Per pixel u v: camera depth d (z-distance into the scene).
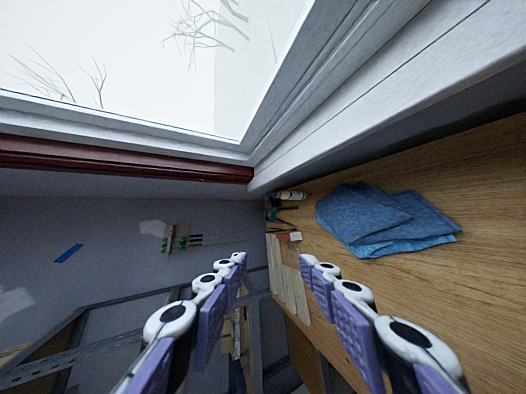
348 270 0.340
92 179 0.465
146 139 0.333
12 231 0.657
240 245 1.092
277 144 0.346
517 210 0.164
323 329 0.391
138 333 0.495
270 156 0.382
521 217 0.162
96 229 0.780
